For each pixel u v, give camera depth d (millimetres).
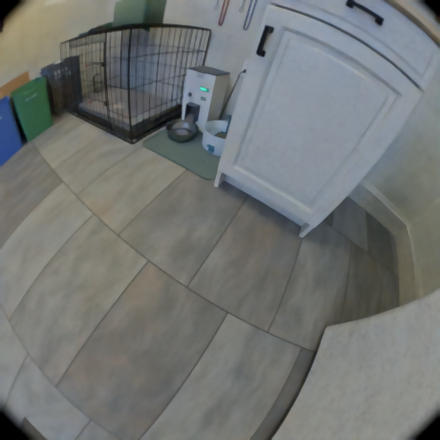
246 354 452
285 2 203
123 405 270
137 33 838
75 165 700
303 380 410
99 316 415
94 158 751
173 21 714
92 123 908
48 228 503
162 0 392
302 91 369
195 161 866
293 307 568
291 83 368
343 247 778
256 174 643
